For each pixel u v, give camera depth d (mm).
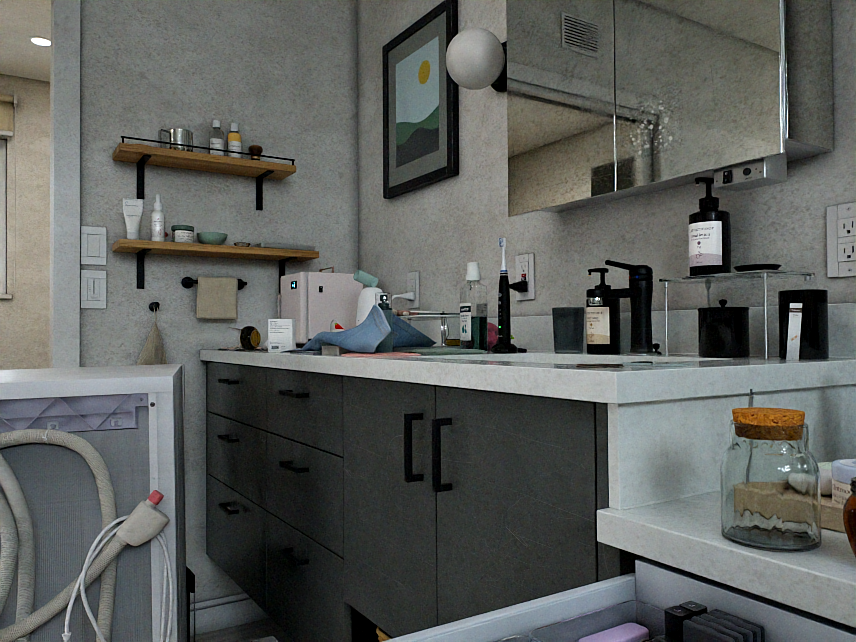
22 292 4327
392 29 2342
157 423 1238
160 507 1237
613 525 743
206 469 2240
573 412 823
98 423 1213
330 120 2506
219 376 2115
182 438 1724
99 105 2098
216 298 2213
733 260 1258
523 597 899
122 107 2133
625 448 769
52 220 2044
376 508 1245
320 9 2494
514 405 916
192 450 2225
